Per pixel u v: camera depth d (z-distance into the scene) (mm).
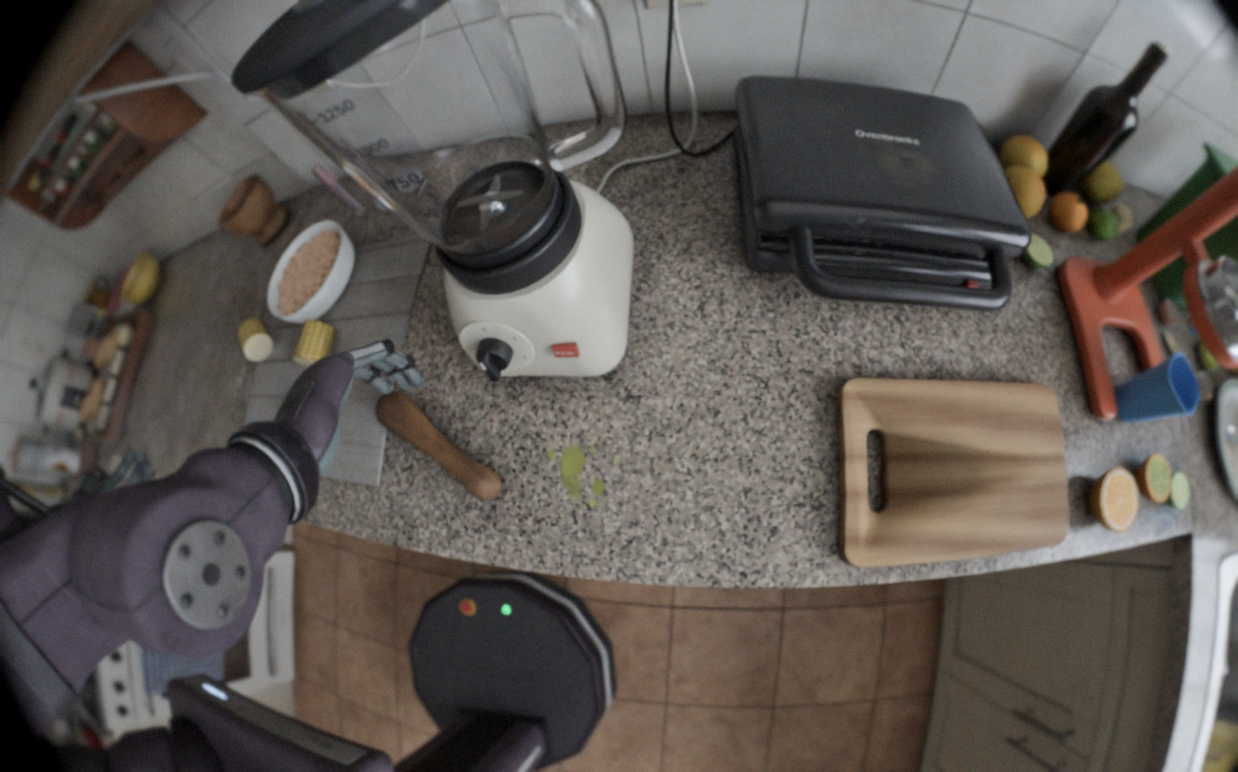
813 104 345
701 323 425
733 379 405
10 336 428
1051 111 350
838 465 369
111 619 69
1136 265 279
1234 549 224
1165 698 221
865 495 342
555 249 297
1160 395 250
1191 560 251
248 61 100
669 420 403
